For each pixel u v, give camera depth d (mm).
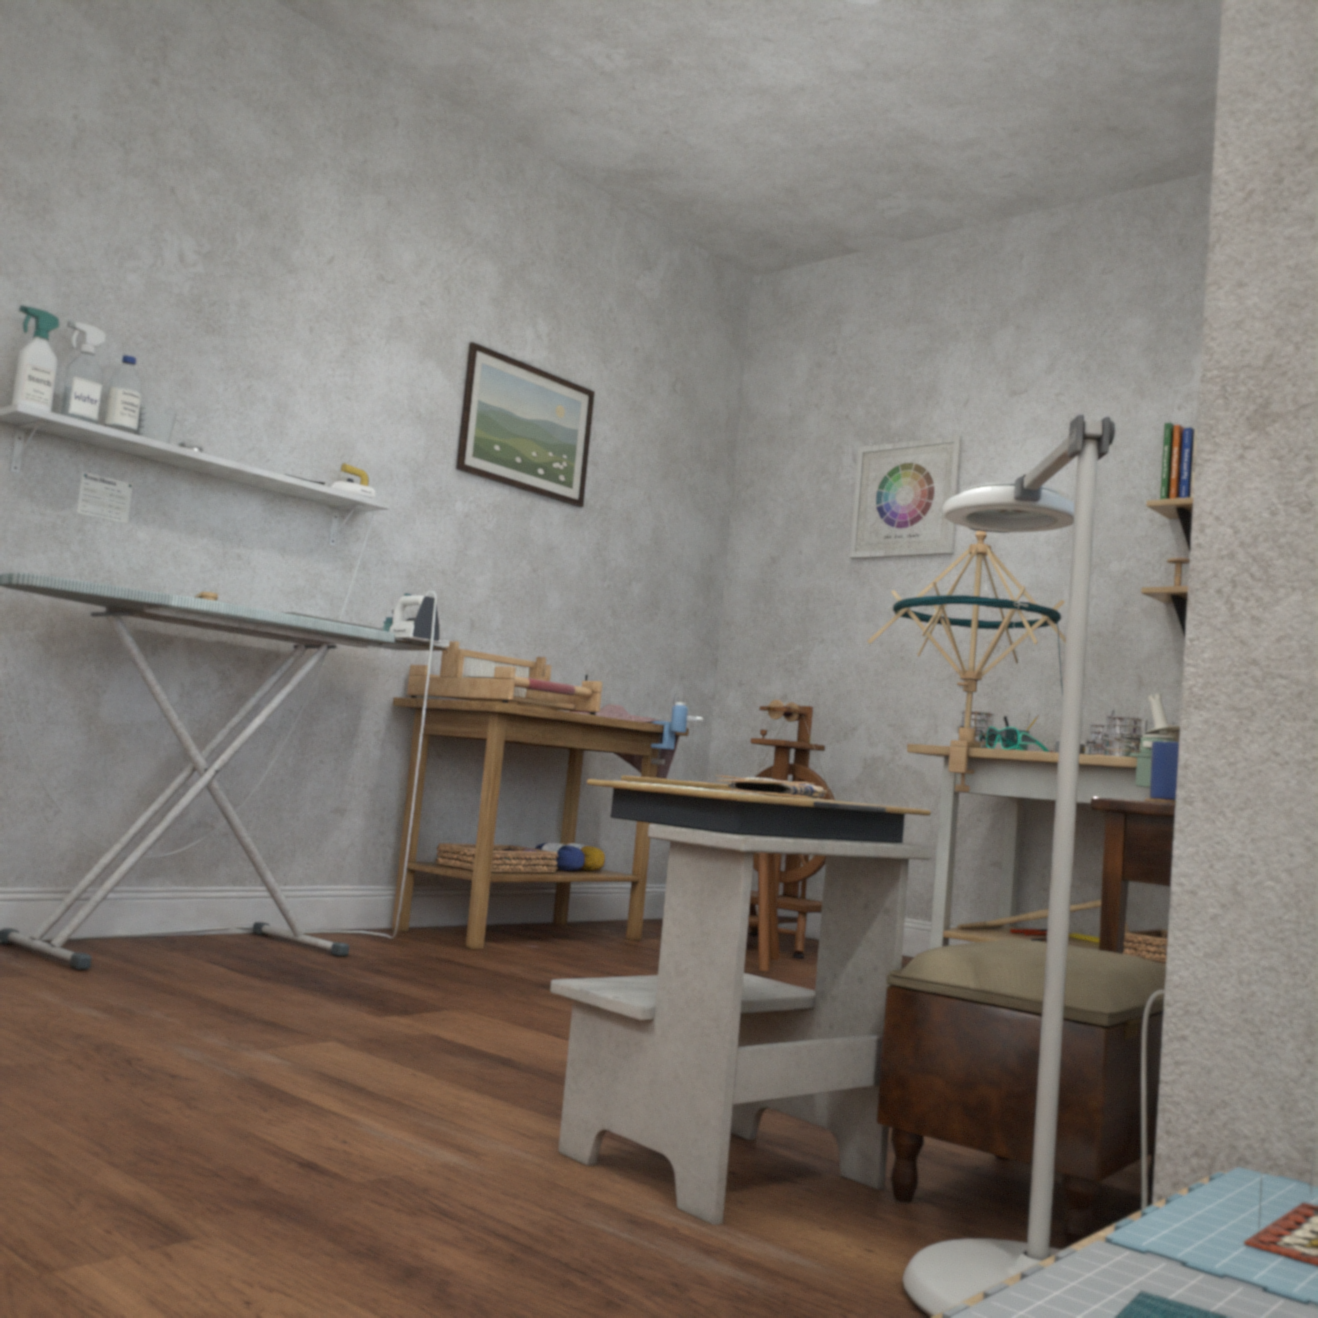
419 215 4257
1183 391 4313
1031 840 4466
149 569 3576
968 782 4051
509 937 4227
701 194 4862
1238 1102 1223
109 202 3477
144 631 3568
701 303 5356
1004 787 3971
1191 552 1315
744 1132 2095
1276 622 1254
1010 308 4771
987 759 4019
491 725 3958
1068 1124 1683
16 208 3297
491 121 4453
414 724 4201
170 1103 1995
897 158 4451
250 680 3815
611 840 4992
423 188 4268
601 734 4298
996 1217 1811
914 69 3898
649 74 4061
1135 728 3772
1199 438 1324
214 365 3714
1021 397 4698
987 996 1770
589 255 4857
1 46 3264
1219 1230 947
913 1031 1829
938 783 4724
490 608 4513
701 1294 1445
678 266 5243
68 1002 2643
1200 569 1307
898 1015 1846
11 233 3288
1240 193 1328
